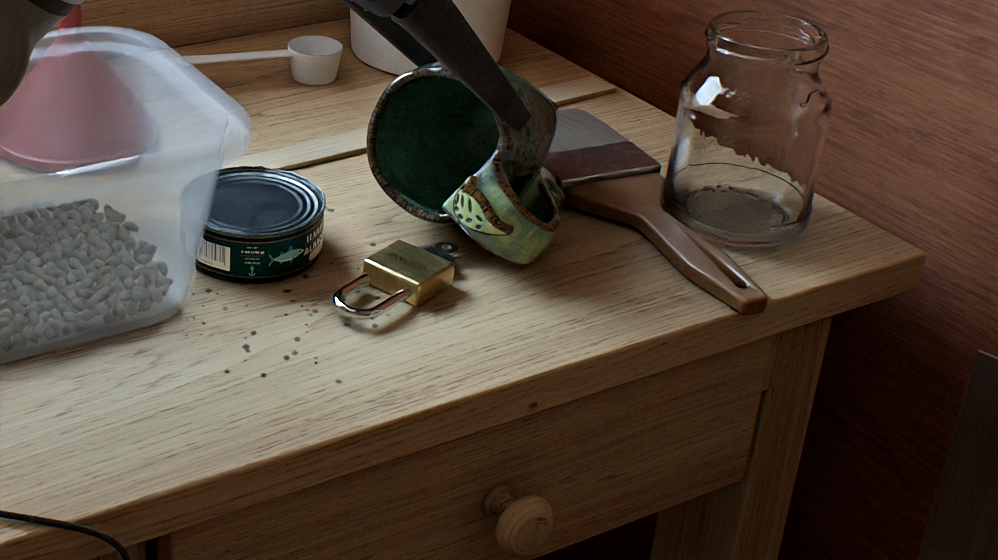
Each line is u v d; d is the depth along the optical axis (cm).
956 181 87.0
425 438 68.5
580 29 117.1
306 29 114.6
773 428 87.5
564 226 84.7
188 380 69.7
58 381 69.5
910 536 95.0
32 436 65.5
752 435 87.7
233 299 76.7
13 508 60.9
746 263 80.9
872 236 84.1
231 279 78.1
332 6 115.8
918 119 88.7
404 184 84.4
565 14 118.6
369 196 88.0
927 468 92.8
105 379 69.7
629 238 83.5
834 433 99.6
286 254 77.7
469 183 77.7
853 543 99.7
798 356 85.7
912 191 90.1
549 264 80.6
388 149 84.7
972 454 80.0
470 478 73.1
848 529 99.9
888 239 83.8
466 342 73.1
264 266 77.5
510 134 78.2
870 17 90.7
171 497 62.3
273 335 73.5
